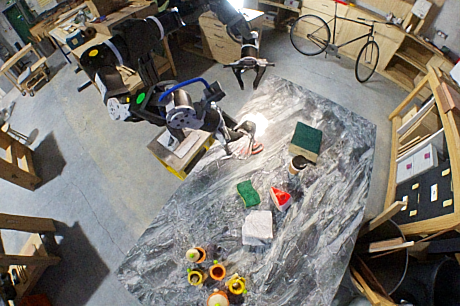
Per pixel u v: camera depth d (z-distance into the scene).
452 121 0.687
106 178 1.406
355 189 0.673
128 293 0.900
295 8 2.458
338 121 0.883
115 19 1.198
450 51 1.420
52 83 2.382
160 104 0.280
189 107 0.285
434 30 1.442
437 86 0.921
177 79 2.140
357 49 2.328
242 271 0.522
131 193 1.343
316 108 0.932
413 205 0.883
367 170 0.720
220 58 2.174
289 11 2.918
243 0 3.261
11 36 2.871
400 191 1.115
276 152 0.782
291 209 0.643
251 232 0.564
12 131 1.378
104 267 0.983
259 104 0.941
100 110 1.885
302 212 0.634
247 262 0.539
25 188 1.149
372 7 1.932
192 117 0.298
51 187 1.305
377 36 1.949
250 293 0.477
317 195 0.669
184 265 0.529
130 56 0.470
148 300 0.445
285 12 2.964
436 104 1.020
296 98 0.971
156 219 0.618
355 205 0.634
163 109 0.301
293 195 0.673
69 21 2.038
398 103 1.992
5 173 0.901
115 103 0.352
